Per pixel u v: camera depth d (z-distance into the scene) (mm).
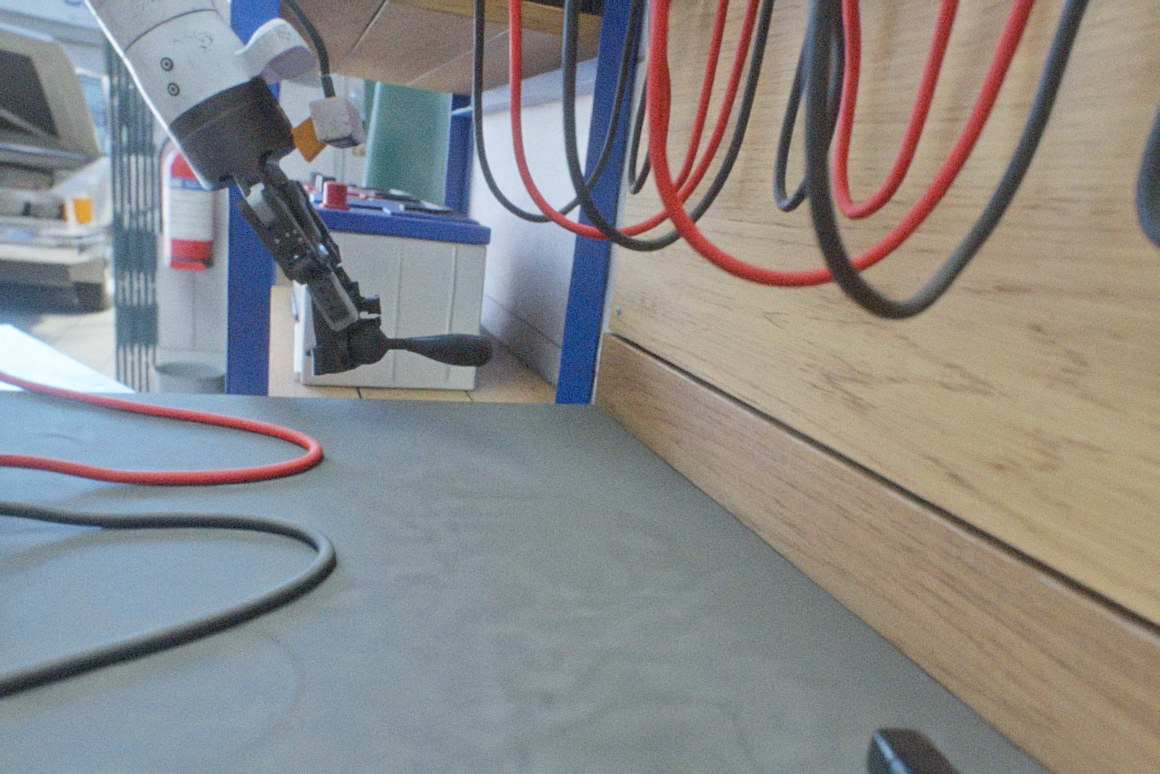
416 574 393
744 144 516
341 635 336
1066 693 299
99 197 4321
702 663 348
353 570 390
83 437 516
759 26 449
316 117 518
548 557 428
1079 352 297
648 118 302
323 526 432
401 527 442
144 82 517
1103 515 287
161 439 529
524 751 281
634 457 609
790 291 464
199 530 412
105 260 4537
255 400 635
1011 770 304
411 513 462
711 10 561
